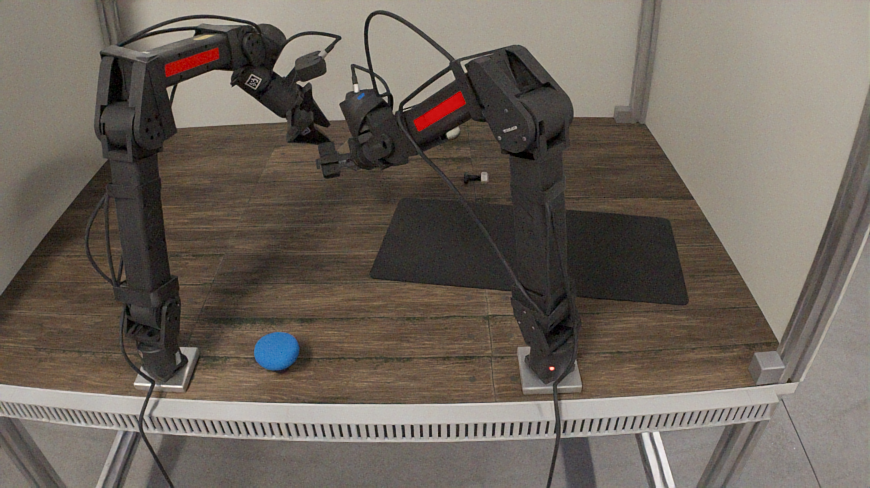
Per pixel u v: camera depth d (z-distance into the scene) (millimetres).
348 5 1455
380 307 1019
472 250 1142
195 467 1643
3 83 1034
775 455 1622
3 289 1049
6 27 1024
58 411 836
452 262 1113
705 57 1183
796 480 1540
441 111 784
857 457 1573
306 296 1043
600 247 1143
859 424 1674
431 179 1362
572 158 1437
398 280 1073
